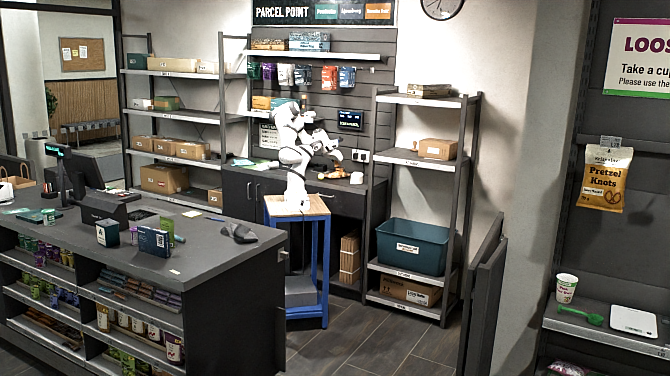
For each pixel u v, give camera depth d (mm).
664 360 2127
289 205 3251
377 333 3388
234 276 2305
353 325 3478
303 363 3036
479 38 3300
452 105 3091
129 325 2452
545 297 2376
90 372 2546
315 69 3941
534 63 2180
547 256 2330
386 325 3491
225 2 4260
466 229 3590
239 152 4540
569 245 2226
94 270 2514
